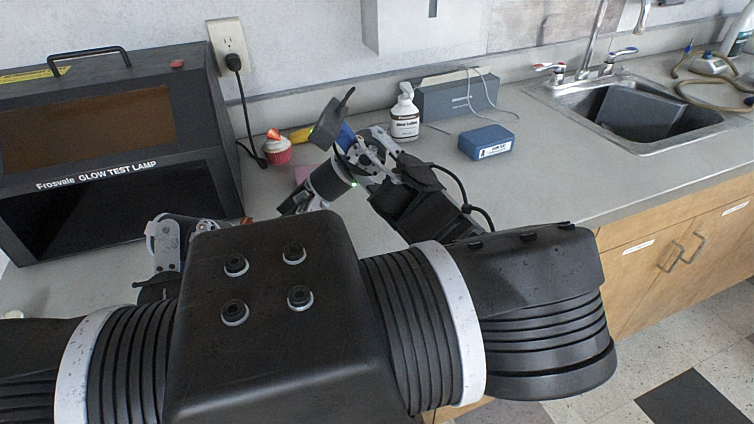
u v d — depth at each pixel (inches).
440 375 7.95
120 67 27.43
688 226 39.68
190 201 31.07
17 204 27.31
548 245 8.24
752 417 49.30
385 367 6.55
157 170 34.91
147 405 6.88
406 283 8.40
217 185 27.30
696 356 56.27
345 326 6.67
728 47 51.65
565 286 8.16
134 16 31.06
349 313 6.87
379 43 35.44
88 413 6.73
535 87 47.05
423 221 18.77
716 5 55.17
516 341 8.47
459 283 8.19
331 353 6.29
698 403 51.08
